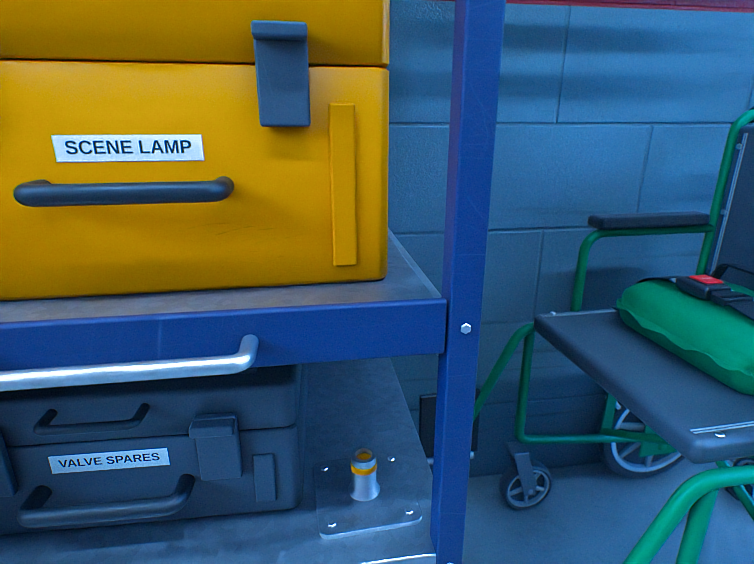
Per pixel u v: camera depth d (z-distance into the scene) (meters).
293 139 0.422
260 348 0.387
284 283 0.464
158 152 0.406
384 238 0.470
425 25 0.878
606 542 1.055
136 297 0.439
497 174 0.992
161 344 0.373
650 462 1.226
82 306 0.417
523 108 0.956
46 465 0.492
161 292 0.451
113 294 0.440
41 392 0.483
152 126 0.400
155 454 0.503
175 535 0.518
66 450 0.490
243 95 0.404
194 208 0.427
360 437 0.677
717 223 0.973
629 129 1.004
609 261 1.100
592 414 1.240
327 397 0.775
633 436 1.014
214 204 0.428
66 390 0.486
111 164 0.403
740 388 0.672
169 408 0.488
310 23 0.395
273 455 0.520
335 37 0.402
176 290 0.449
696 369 0.745
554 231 1.054
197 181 0.385
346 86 0.416
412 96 0.915
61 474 0.498
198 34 0.384
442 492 0.467
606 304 1.137
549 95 0.955
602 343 0.832
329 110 0.417
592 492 1.196
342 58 0.408
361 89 0.418
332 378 0.832
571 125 0.982
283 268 0.458
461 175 0.367
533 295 1.098
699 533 0.589
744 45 0.984
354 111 0.421
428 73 0.906
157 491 0.519
